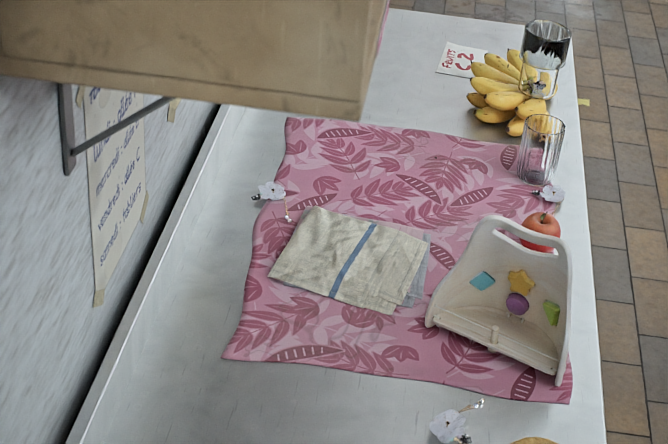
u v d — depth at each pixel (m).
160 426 1.294
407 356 1.423
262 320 1.462
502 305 1.482
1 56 0.872
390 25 2.242
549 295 1.412
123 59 0.857
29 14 0.847
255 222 1.643
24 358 1.054
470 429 1.325
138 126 1.355
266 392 1.354
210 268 1.548
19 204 0.986
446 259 1.602
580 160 1.858
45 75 0.875
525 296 1.446
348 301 1.503
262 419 1.316
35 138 1.004
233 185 1.723
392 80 2.046
